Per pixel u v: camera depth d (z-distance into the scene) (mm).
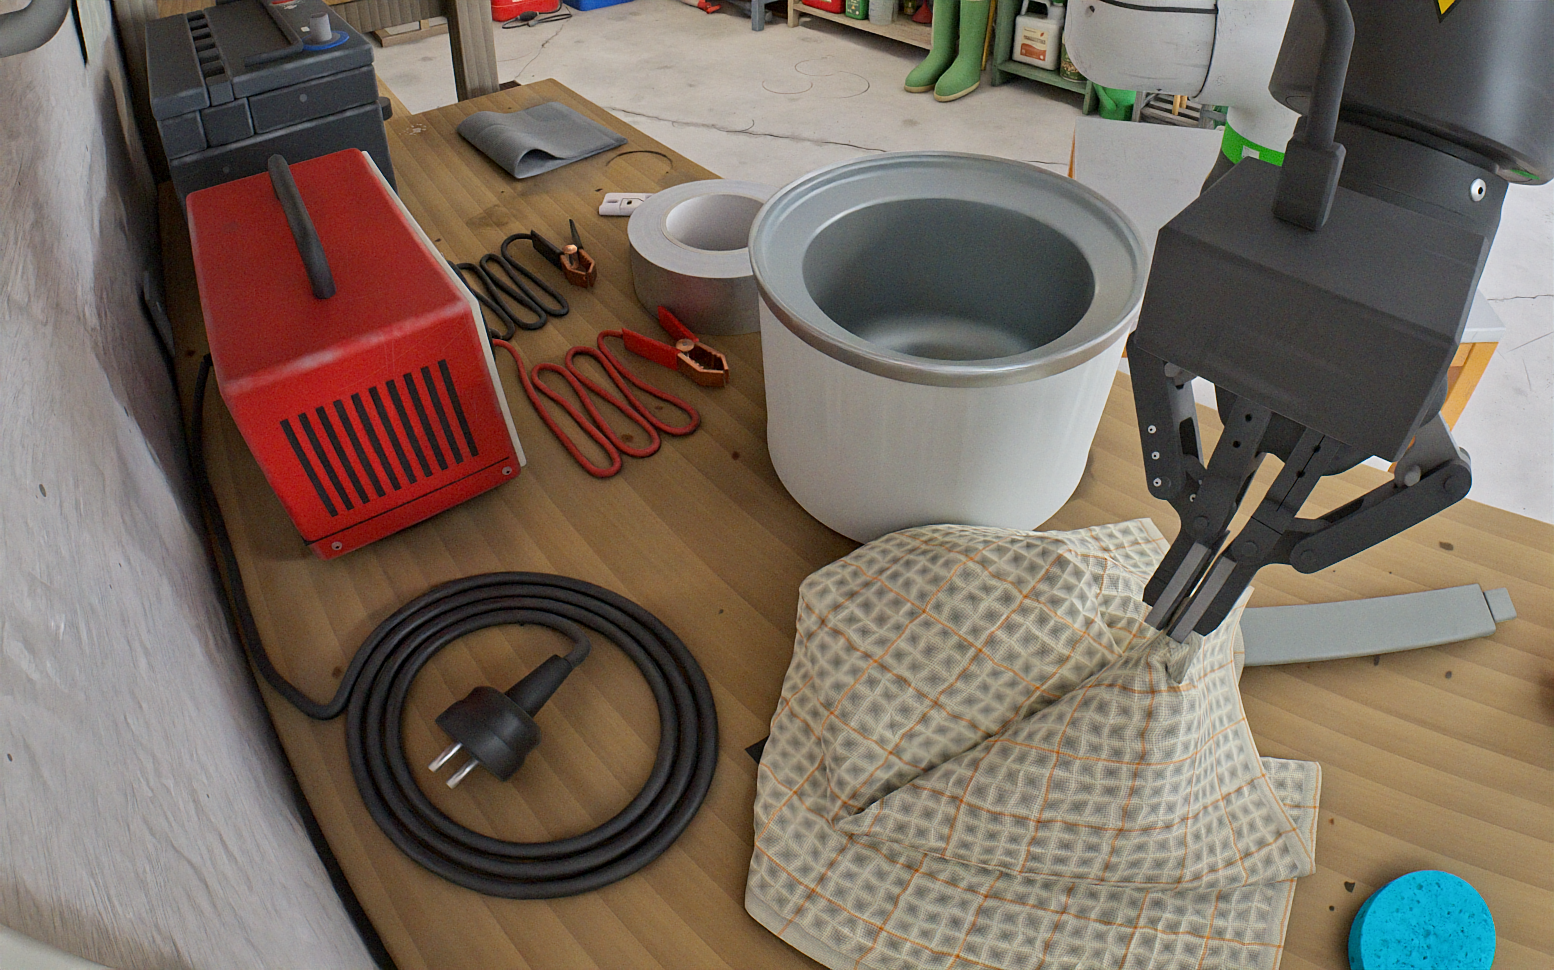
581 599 266
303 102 446
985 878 152
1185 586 185
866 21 3646
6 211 156
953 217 435
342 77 469
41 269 176
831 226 403
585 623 256
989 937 128
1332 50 129
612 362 438
